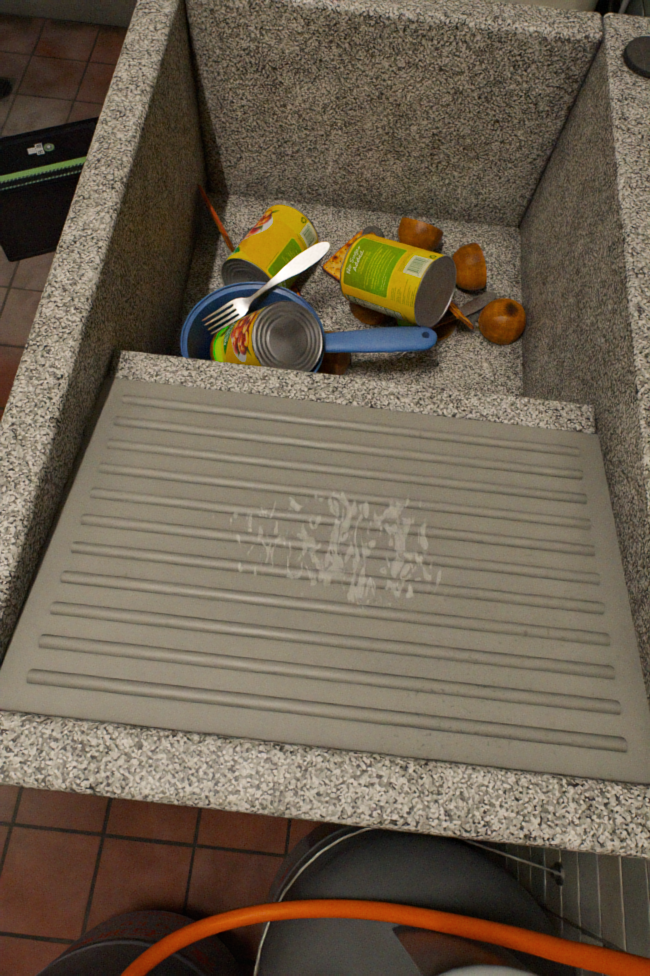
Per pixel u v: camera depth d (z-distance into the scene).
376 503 0.501
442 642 0.444
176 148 0.693
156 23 0.620
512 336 0.786
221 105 0.754
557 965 0.612
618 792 0.386
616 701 0.427
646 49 0.621
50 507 0.468
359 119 0.752
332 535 0.484
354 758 0.387
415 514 0.499
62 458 0.480
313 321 0.666
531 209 0.831
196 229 0.833
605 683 0.435
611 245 0.573
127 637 0.432
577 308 0.635
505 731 0.410
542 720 0.419
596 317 0.587
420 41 0.665
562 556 0.487
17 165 1.433
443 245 0.856
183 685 0.417
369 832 0.759
